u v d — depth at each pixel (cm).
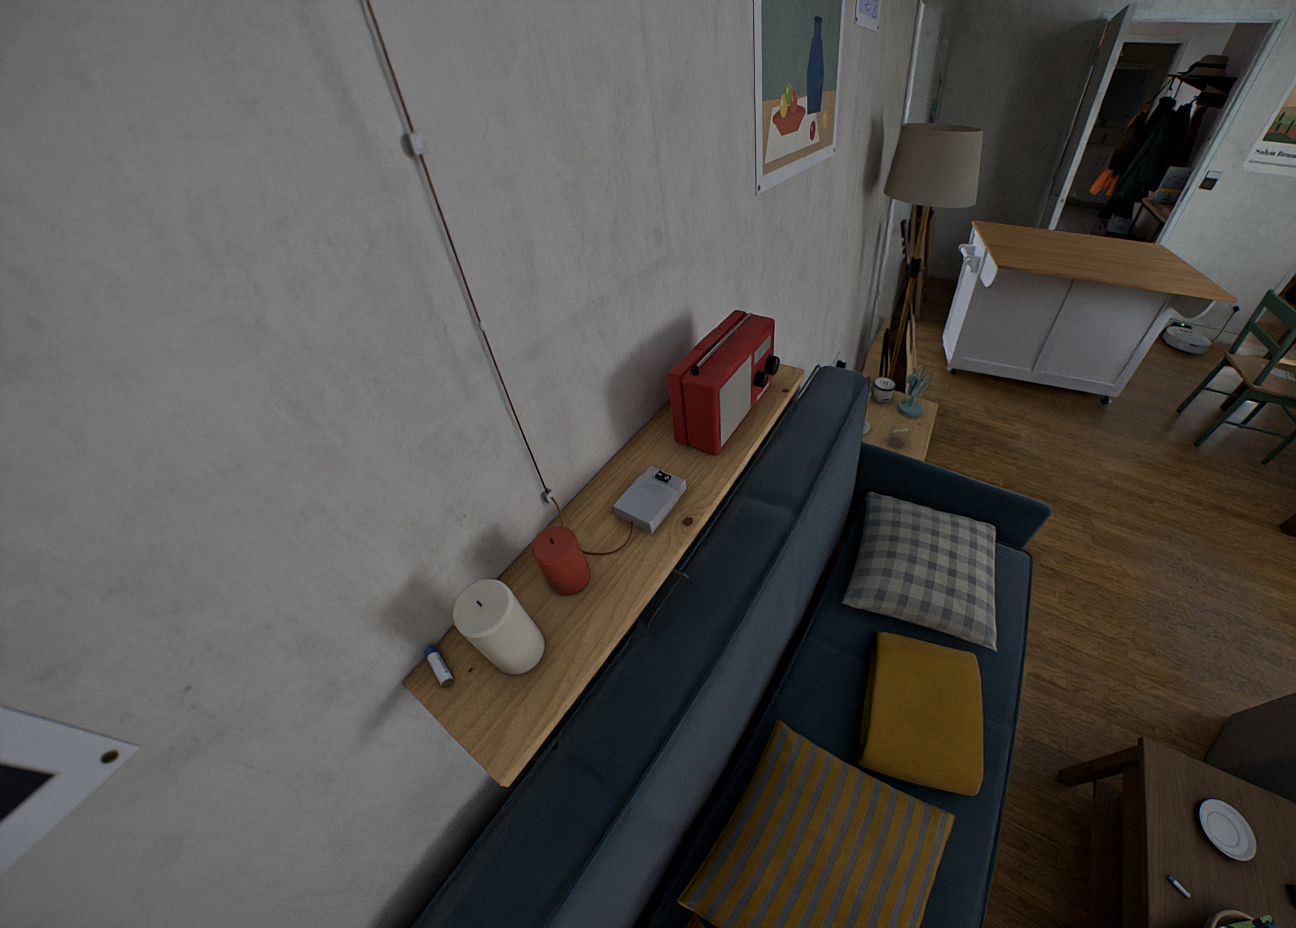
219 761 28.5
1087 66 227.5
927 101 223.5
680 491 57.6
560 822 56.6
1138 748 87.8
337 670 36.3
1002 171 296.1
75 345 17.1
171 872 26.6
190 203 19.3
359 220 27.3
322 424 29.9
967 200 131.9
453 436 41.0
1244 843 68.9
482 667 43.9
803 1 67.0
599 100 40.7
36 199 14.4
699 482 59.8
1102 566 162.7
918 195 134.7
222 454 24.6
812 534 108.1
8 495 16.3
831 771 87.0
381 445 34.7
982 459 216.2
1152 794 79.5
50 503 17.7
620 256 52.4
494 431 45.2
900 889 69.0
